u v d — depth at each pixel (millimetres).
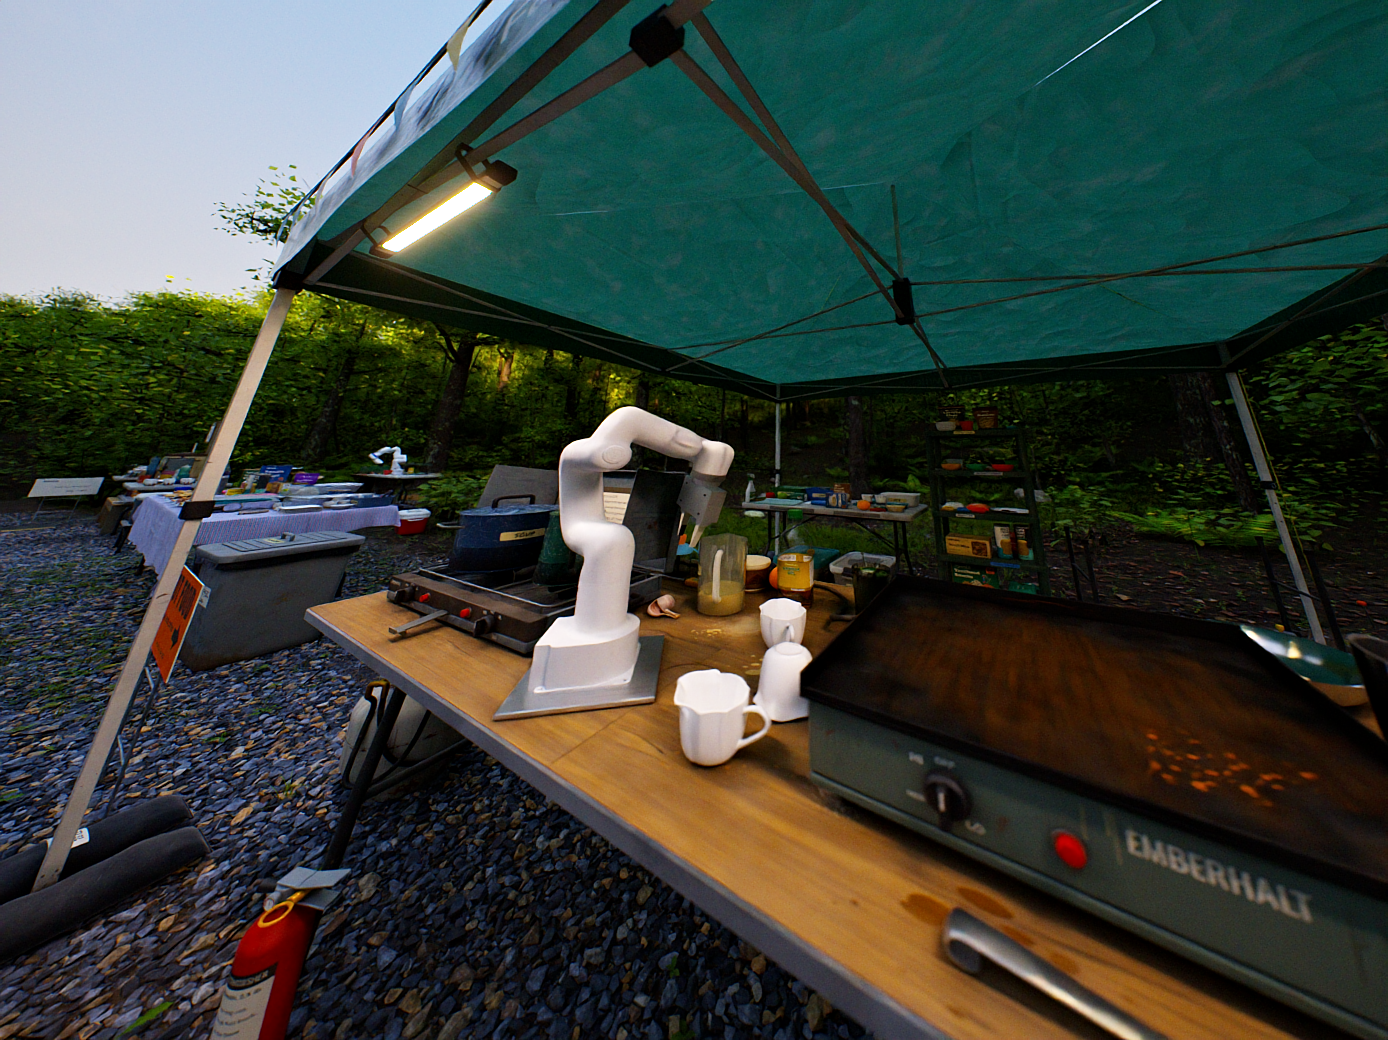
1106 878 284
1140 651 510
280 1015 586
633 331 2273
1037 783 314
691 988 675
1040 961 257
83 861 844
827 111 1020
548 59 636
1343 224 1254
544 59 635
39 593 2477
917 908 301
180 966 699
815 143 1201
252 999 568
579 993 672
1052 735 355
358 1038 617
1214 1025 240
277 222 8412
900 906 302
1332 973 232
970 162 1591
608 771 430
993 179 1626
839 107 1009
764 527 4928
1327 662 600
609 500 1192
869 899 307
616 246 1674
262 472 3356
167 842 859
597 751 458
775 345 3010
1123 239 1680
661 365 2526
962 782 337
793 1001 658
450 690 575
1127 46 983
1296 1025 240
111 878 789
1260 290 1735
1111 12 870
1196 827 266
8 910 725
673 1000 662
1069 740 349
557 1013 646
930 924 291
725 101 597
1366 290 1439
